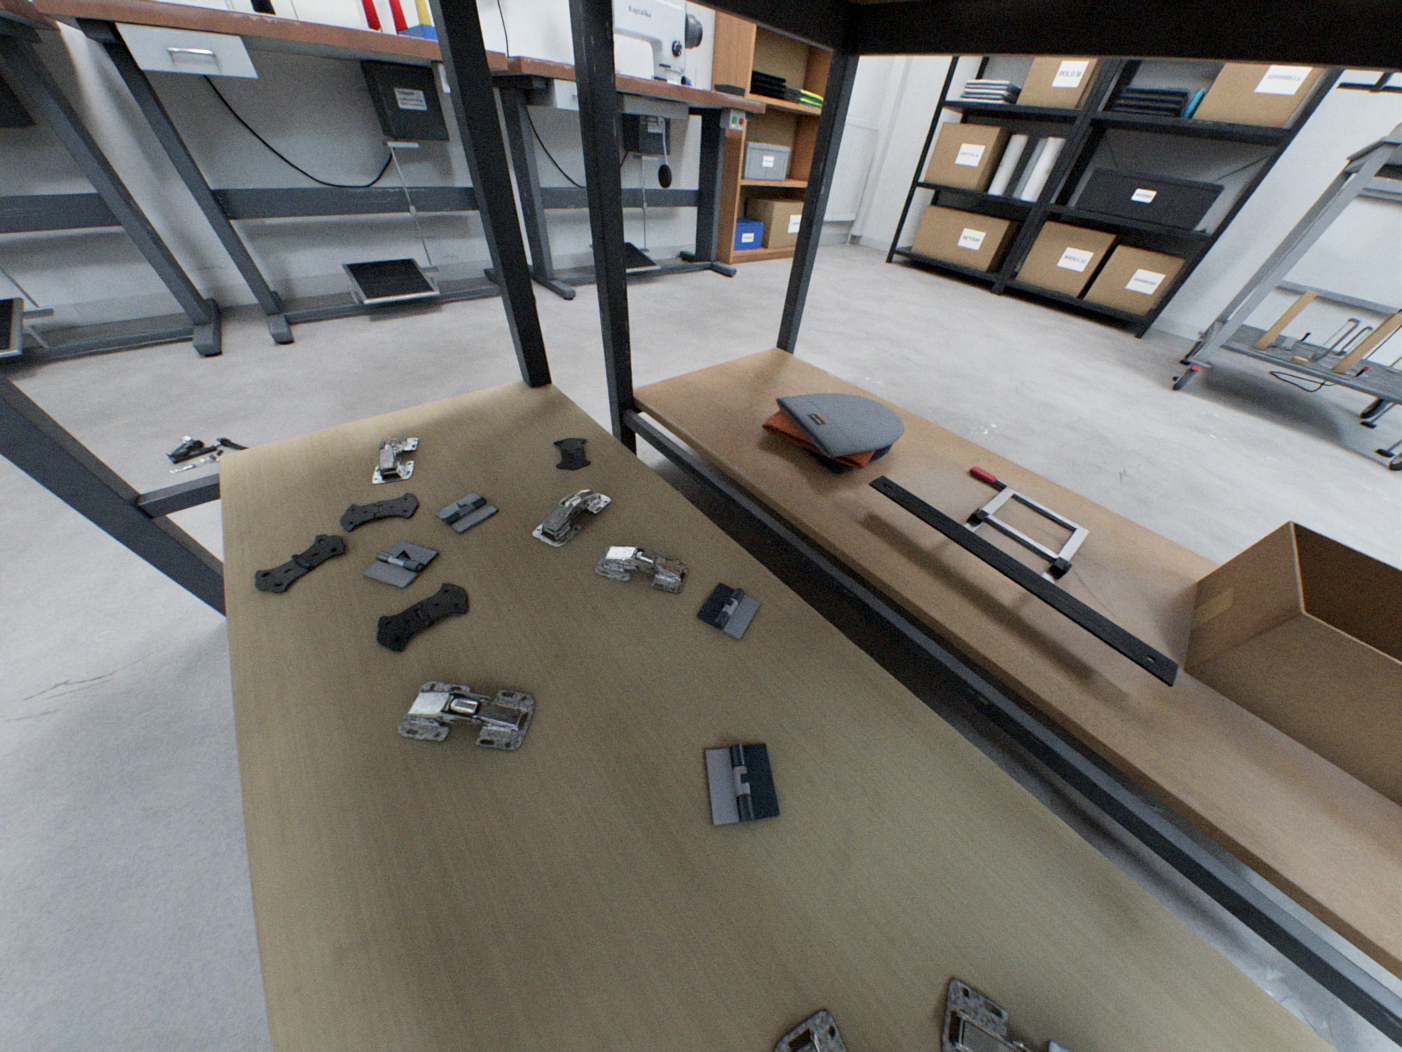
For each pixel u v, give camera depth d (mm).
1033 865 274
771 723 332
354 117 1421
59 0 732
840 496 655
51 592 602
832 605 738
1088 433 1339
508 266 572
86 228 1173
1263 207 2029
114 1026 317
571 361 1372
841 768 312
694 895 250
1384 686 346
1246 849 336
